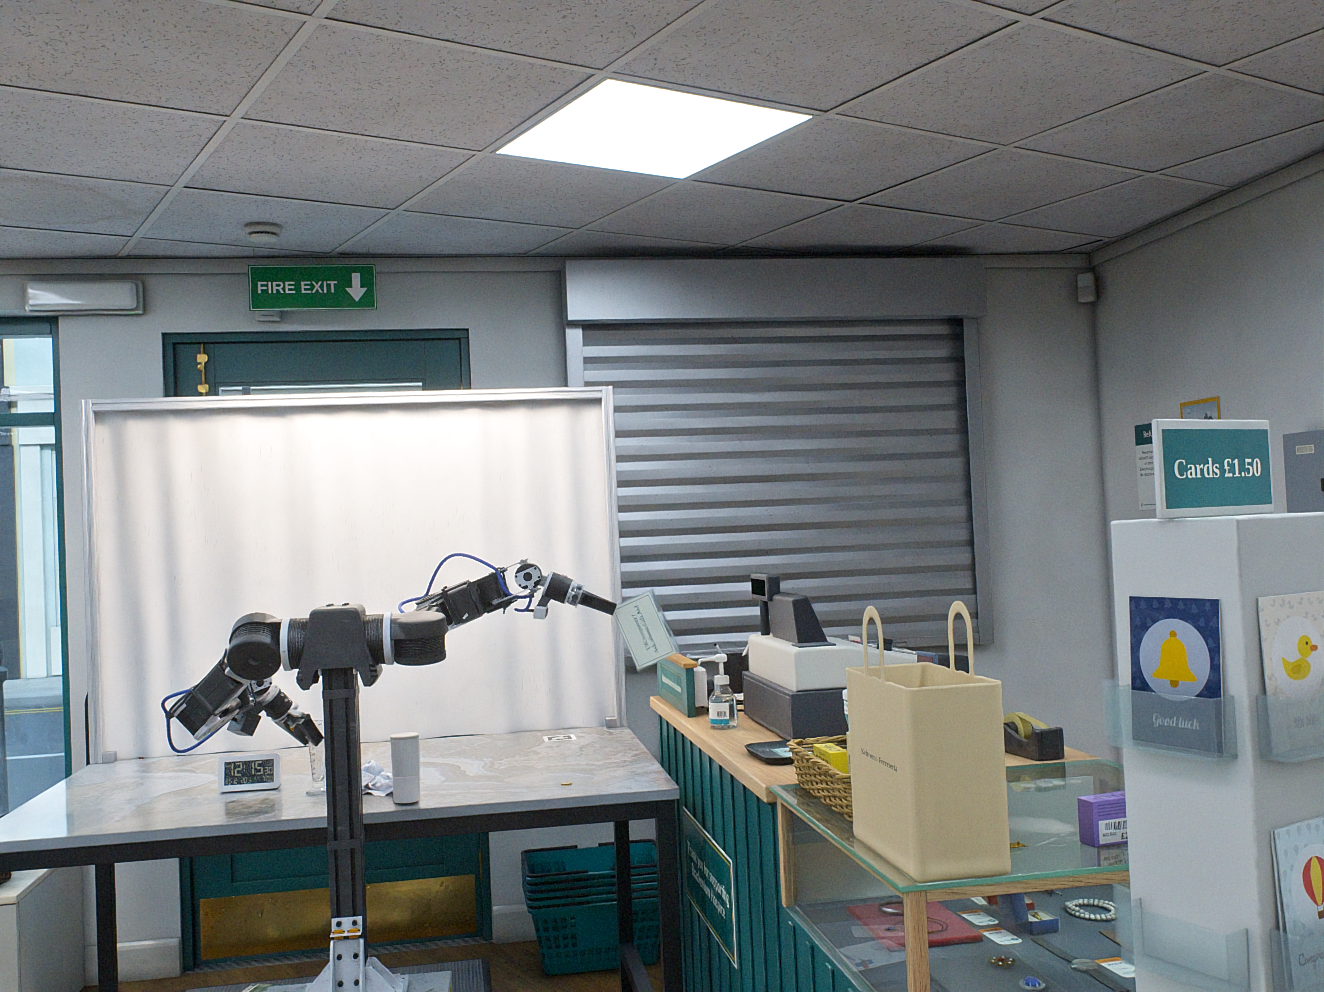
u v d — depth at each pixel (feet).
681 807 9.810
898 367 14.575
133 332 13.197
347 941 7.729
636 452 13.966
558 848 13.419
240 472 11.064
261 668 7.742
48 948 11.784
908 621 14.347
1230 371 12.573
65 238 12.297
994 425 14.864
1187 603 4.012
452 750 10.546
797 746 6.702
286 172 10.406
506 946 13.485
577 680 11.484
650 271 13.626
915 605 14.352
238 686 7.861
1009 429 14.896
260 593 11.058
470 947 13.504
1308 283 11.402
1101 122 10.053
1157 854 4.145
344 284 13.196
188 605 10.970
